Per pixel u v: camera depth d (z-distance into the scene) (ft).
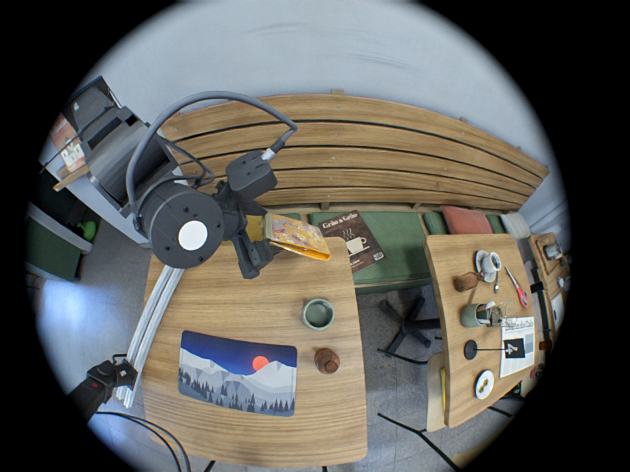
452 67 0.916
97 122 0.297
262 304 1.384
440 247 1.544
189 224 0.394
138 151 0.281
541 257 1.401
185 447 0.828
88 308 3.493
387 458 2.122
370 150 1.960
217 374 1.145
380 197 2.635
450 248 1.537
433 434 2.216
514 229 2.382
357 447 0.874
